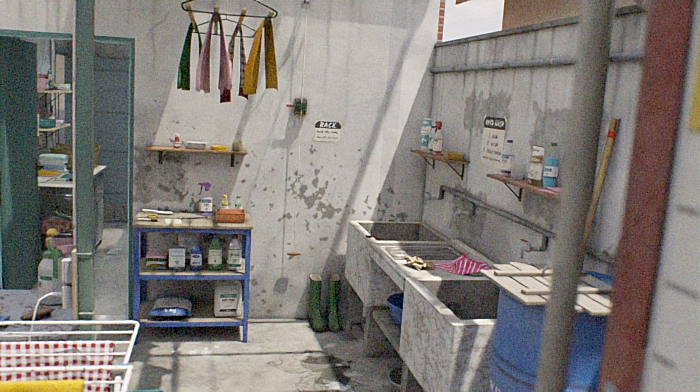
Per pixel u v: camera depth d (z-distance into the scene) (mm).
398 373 3873
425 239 4764
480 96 3996
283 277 4867
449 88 4530
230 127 4585
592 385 2066
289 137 4693
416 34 4772
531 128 3340
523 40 3450
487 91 3895
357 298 4866
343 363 4164
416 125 4896
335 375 3978
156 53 4384
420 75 4834
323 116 4722
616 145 2622
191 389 3658
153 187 4536
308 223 4838
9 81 4421
